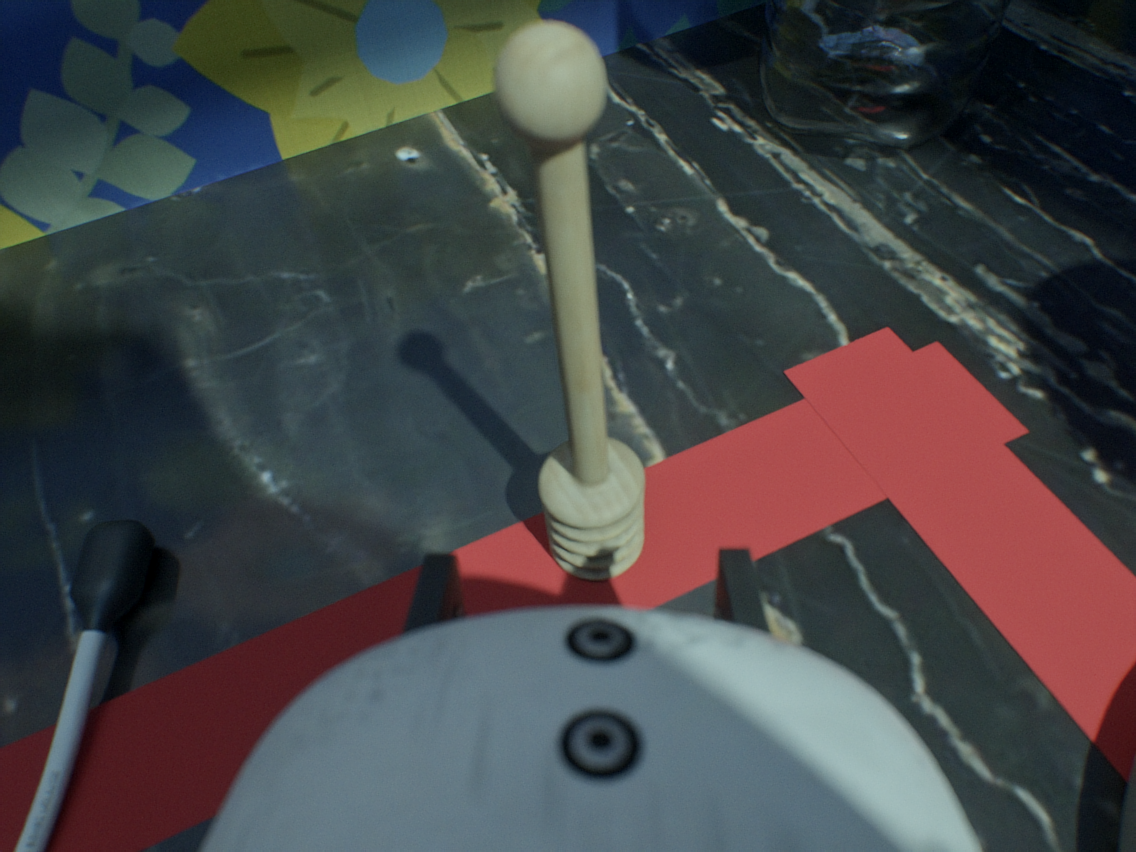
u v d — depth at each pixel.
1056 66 0.258
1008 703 0.147
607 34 0.276
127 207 0.250
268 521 0.181
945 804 0.071
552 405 0.194
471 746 0.064
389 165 0.254
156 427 0.199
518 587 0.167
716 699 0.068
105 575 0.163
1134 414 0.181
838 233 0.222
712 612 0.161
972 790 0.140
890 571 0.164
